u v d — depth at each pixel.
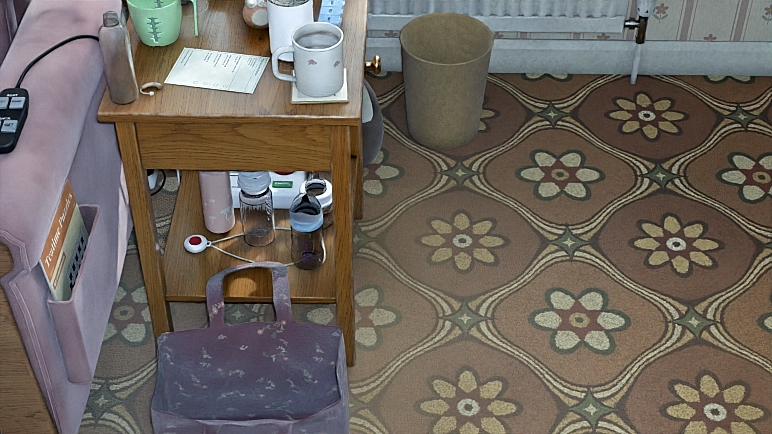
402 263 2.564
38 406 1.948
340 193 2.052
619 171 2.795
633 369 2.346
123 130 1.972
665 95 3.017
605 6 2.908
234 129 1.973
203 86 1.977
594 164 2.814
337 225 2.101
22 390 1.922
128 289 2.504
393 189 2.745
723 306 2.473
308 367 2.161
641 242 2.615
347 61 2.034
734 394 2.300
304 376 2.176
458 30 2.839
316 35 1.958
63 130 1.905
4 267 1.742
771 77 3.076
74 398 2.037
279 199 2.401
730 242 2.616
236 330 2.112
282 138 1.984
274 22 1.985
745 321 2.442
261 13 2.062
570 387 2.311
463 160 2.824
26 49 2.026
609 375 2.334
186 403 2.211
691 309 2.466
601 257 2.580
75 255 1.967
